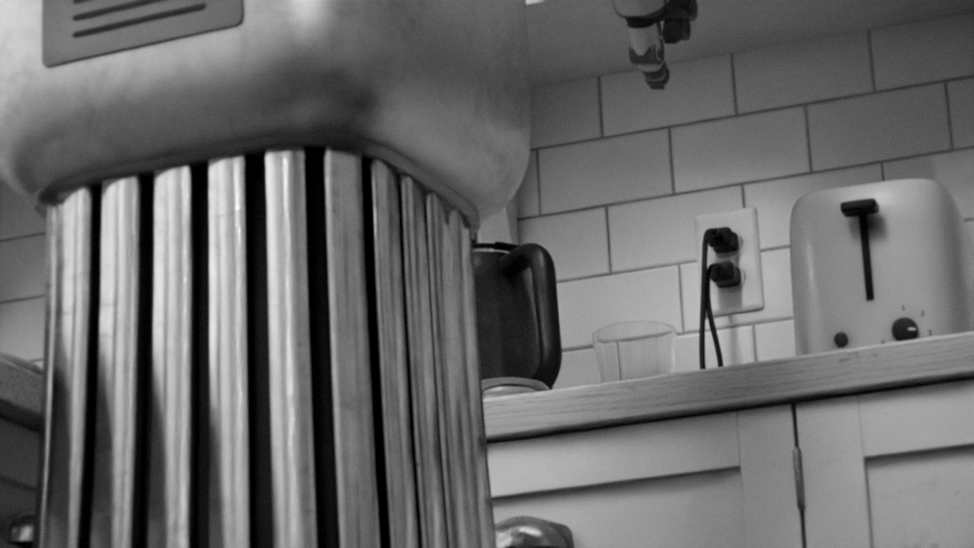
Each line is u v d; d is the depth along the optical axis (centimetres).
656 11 241.0
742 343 273.4
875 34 277.1
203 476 174.5
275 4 175.6
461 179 189.7
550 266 255.3
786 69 279.8
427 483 177.4
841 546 219.5
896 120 273.7
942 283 234.7
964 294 237.6
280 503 169.3
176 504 172.0
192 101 177.3
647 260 279.8
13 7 184.7
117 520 173.6
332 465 171.7
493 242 284.5
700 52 281.9
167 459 173.5
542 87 289.8
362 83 175.7
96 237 182.7
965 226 247.9
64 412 178.8
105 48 179.8
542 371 252.3
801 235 240.0
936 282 234.5
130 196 181.1
